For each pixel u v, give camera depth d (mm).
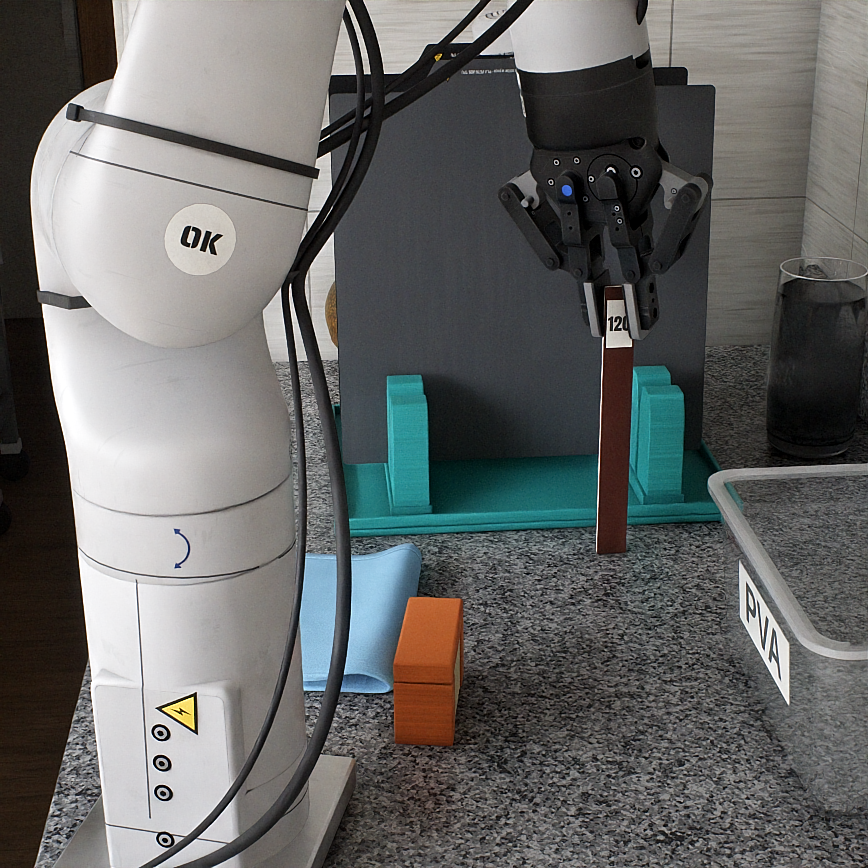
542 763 765
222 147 536
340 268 1039
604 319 923
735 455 1131
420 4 1290
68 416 614
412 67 620
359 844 706
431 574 958
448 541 1002
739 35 1321
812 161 1356
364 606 889
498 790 744
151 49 526
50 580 2875
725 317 1416
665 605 917
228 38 528
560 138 843
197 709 627
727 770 758
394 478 1008
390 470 1050
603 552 981
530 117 854
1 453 3277
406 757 771
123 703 633
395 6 1289
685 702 816
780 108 1347
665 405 1008
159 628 616
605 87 825
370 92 1082
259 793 657
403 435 997
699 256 1056
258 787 656
